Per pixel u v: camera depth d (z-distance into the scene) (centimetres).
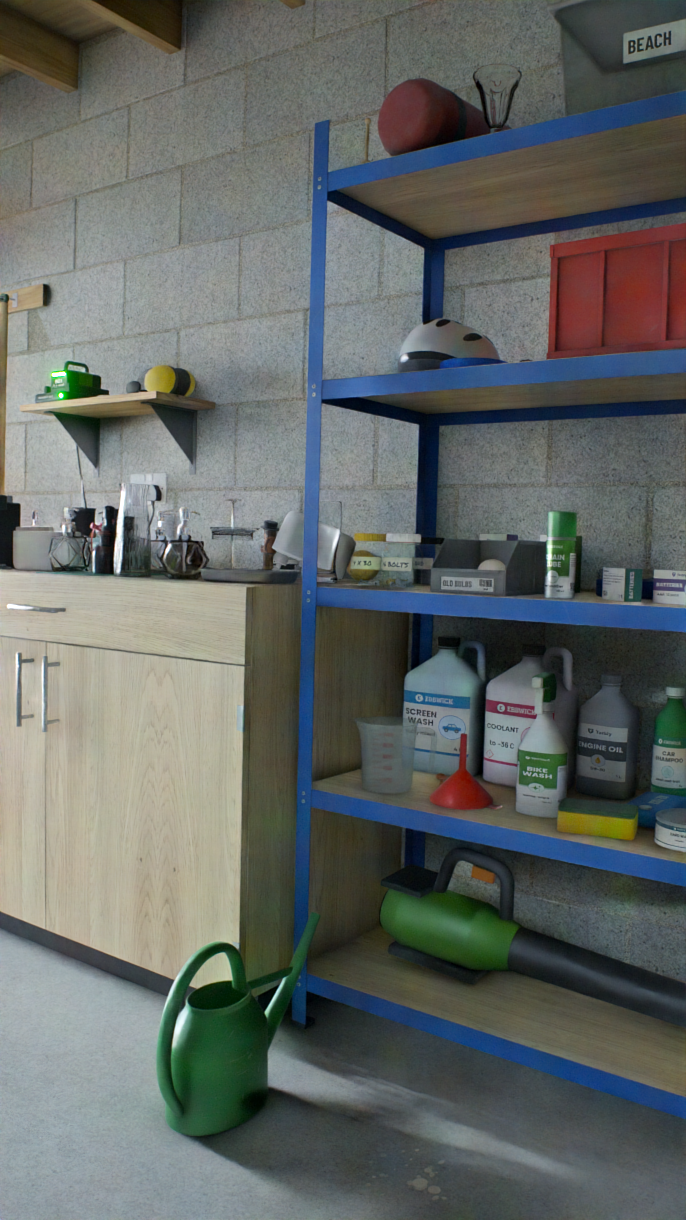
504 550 197.5
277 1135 164.2
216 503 271.5
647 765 204.6
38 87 310.1
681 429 198.1
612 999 183.0
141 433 287.5
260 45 257.3
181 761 201.0
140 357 286.7
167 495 282.1
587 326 165.5
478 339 198.0
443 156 176.2
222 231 267.0
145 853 208.2
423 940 200.0
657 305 158.1
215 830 196.2
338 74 243.0
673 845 162.7
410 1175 154.2
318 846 212.7
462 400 209.0
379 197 202.1
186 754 200.1
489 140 170.9
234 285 265.1
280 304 256.1
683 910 201.2
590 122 160.2
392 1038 199.1
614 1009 187.7
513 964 192.5
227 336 267.1
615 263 162.1
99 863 216.8
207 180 269.5
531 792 181.6
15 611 230.8
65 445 307.3
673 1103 157.9
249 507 264.6
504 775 204.1
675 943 202.3
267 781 197.6
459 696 210.1
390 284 236.7
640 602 167.2
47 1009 206.4
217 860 196.2
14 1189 147.0
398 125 181.0
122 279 290.0
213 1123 163.2
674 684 200.8
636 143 170.3
